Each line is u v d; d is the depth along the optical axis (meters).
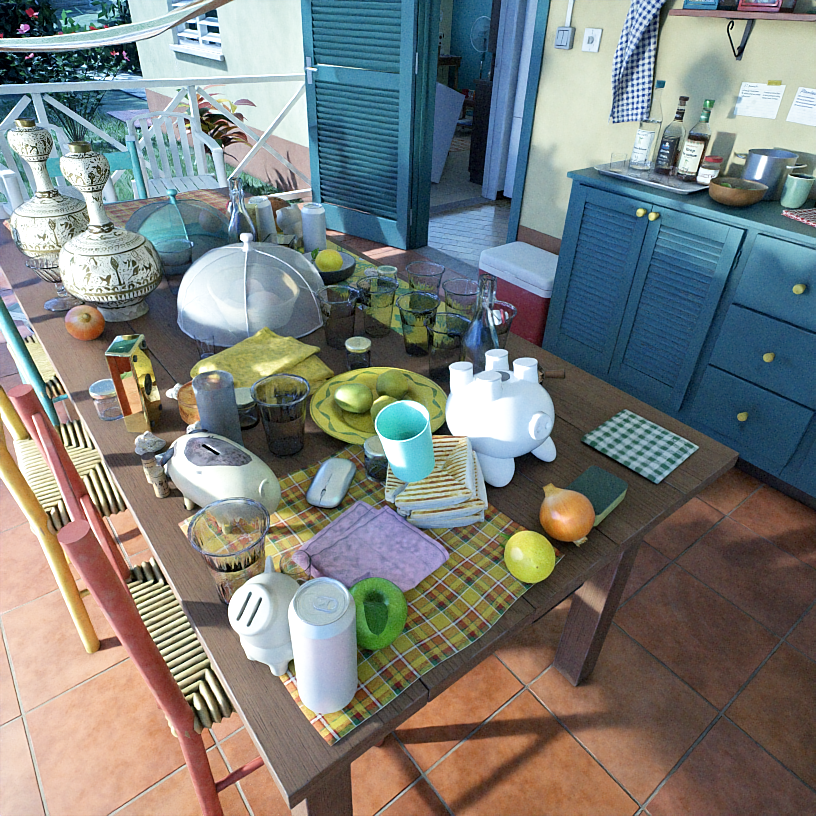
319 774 0.587
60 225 1.458
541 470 0.980
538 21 2.646
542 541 0.760
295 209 1.761
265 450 0.999
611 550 0.841
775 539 1.881
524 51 4.389
